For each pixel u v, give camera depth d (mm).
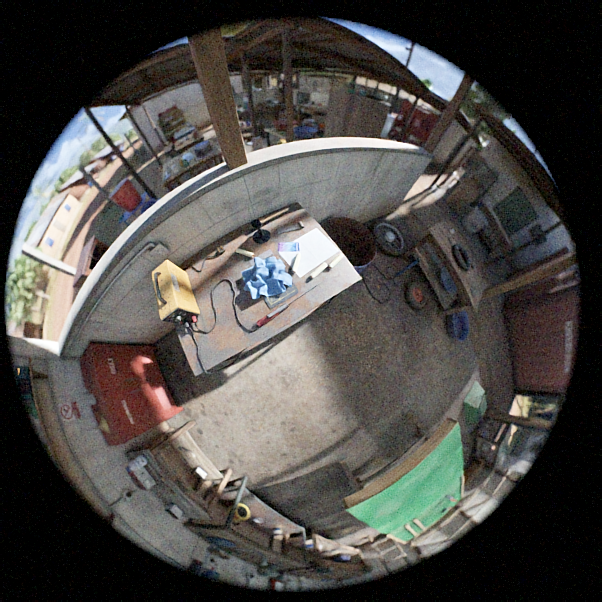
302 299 792
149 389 1021
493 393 1170
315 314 1582
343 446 1240
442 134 491
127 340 1021
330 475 1127
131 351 1035
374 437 1251
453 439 538
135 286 695
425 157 836
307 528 757
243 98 2511
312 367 1463
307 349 1504
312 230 888
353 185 1030
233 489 895
